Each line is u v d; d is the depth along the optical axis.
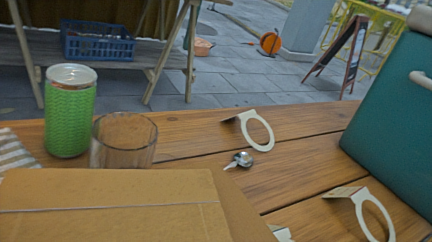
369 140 0.534
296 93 2.991
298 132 0.597
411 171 0.475
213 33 4.094
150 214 0.157
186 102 2.151
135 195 0.164
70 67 0.348
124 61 1.842
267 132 0.560
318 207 0.414
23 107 1.571
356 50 3.103
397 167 0.493
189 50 1.916
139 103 1.950
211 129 0.511
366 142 0.539
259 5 8.298
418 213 0.468
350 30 3.160
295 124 0.625
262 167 0.459
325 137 0.613
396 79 0.495
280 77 3.285
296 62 4.056
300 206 0.405
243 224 0.189
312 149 0.553
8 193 0.143
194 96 2.271
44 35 1.827
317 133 0.618
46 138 0.344
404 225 0.435
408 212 0.466
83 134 0.352
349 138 0.568
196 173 0.194
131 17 2.316
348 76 3.116
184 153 0.433
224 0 1.769
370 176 0.529
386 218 0.414
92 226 0.142
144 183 0.174
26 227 0.132
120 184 0.168
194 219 0.162
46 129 0.339
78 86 0.315
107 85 2.030
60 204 0.145
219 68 2.966
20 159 0.320
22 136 0.367
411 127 0.475
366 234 0.372
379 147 0.519
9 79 1.754
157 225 0.152
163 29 2.360
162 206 0.164
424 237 0.426
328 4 3.907
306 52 4.204
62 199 0.148
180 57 2.190
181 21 1.751
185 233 0.153
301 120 0.651
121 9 2.238
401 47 0.488
